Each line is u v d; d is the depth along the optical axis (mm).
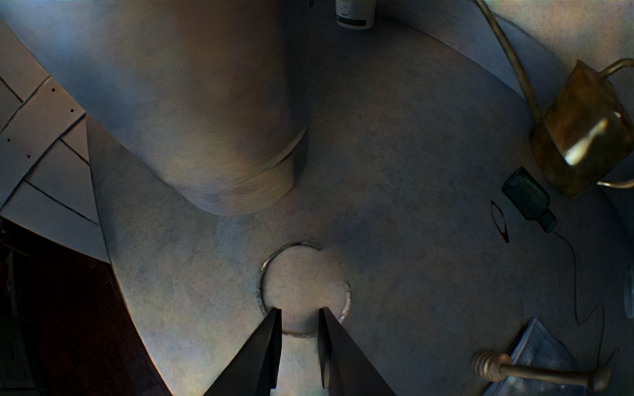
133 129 82
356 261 152
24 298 1069
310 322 138
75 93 63
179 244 176
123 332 934
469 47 231
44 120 330
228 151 107
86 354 873
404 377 110
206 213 185
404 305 133
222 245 171
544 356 72
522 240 130
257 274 158
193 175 119
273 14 64
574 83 80
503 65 199
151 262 171
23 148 320
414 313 129
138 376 820
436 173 172
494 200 151
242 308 148
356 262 152
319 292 146
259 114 97
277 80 89
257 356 60
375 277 145
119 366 845
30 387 580
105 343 906
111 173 226
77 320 975
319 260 156
